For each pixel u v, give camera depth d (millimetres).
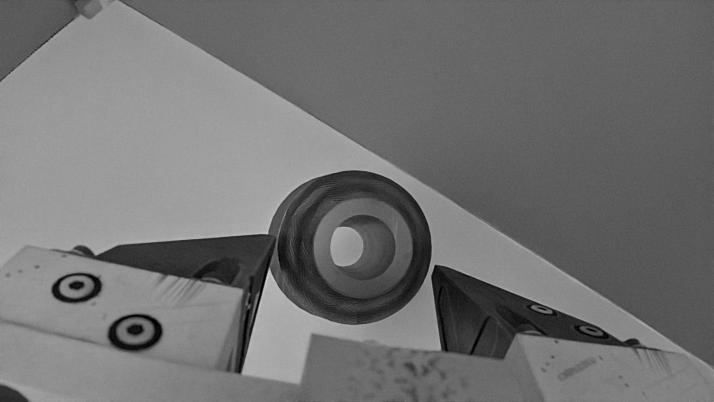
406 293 137
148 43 449
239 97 428
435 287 148
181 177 388
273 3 330
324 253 119
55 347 59
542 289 372
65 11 443
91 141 396
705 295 294
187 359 65
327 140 416
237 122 416
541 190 319
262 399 61
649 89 211
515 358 86
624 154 250
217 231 371
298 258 132
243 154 403
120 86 424
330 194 135
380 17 282
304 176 398
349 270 166
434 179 390
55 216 363
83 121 404
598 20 201
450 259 377
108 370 59
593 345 89
